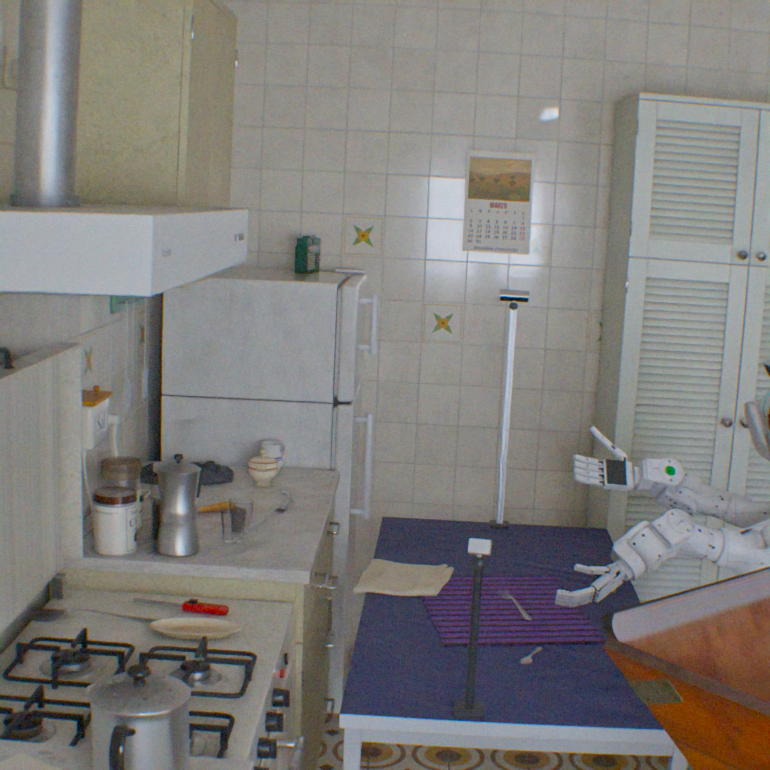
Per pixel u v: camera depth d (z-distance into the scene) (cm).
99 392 269.8
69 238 159.6
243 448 365.9
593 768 360.6
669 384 382.4
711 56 404.1
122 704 153.0
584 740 226.1
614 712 232.5
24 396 229.8
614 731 225.5
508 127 410.3
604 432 406.4
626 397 382.5
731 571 393.7
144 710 152.5
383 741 228.7
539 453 433.2
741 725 148.2
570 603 267.5
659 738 225.4
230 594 266.4
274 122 411.0
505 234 416.7
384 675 246.6
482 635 271.4
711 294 376.0
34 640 227.9
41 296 253.3
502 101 408.6
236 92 409.1
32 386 234.6
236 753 190.1
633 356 379.8
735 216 370.4
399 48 405.5
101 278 160.6
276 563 268.3
